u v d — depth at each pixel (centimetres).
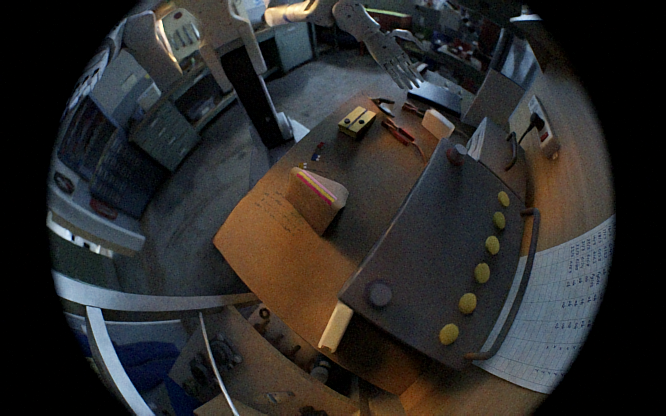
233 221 39.1
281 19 33.4
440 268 14.6
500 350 11.4
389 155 41.4
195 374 25.0
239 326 33.9
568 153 9.1
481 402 6.4
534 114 17.0
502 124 36.1
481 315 12.0
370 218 36.4
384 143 42.8
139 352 37.2
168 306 19.2
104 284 85.7
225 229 38.6
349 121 42.3
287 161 43.4
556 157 13.5
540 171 19.9
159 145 127.9
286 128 82.2
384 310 13.9
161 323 84.5
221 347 29.4
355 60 221.4
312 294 32.2
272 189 41.0
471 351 10.7
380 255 15.7
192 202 151.8
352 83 192.5
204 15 18.9
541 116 16.4
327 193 32.3
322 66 219.0
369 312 14.0
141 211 152.7
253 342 32.4
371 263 15.5
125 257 139.0
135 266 132.5
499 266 13.5
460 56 54.2
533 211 12.0
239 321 34.4
